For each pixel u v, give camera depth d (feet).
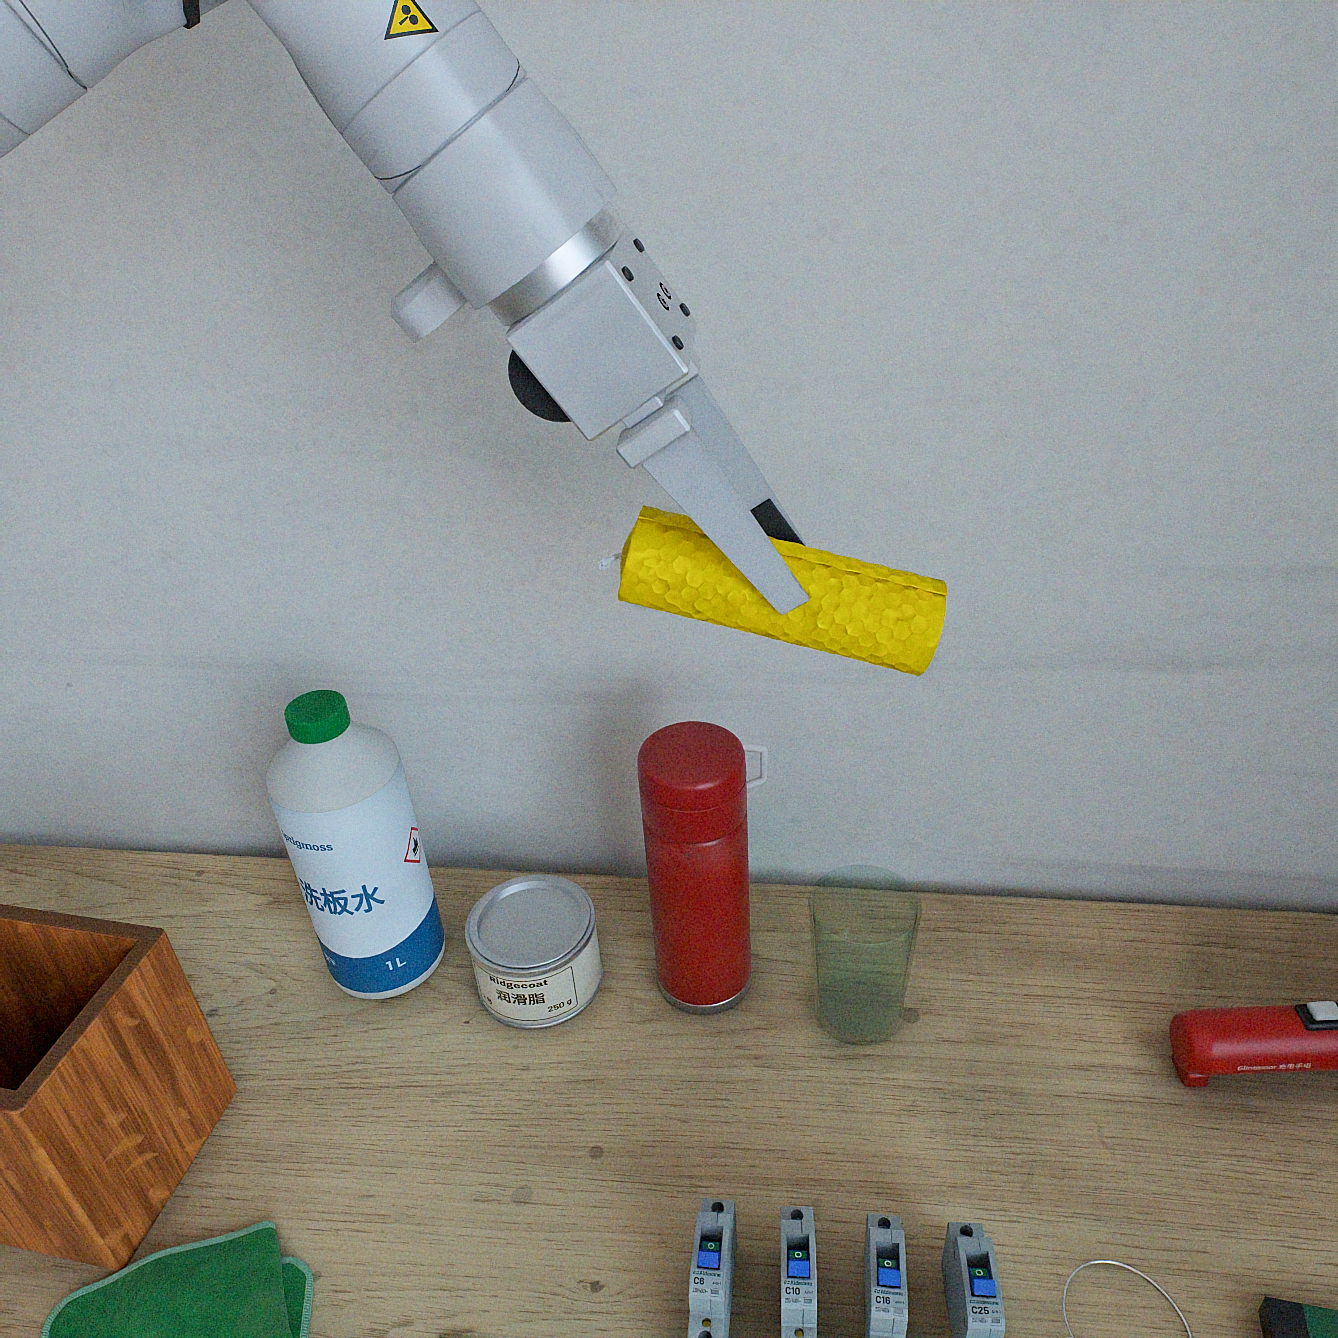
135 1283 2.022
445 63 1.247
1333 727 2.433
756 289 2.059
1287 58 1.748
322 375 2.271
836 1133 2.233
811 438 2.210
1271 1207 2.056
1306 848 2.632
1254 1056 2.180
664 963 2.456
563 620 2.538
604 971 2.618
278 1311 1.950
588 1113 2.303
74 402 2.382
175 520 2.521
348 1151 2.261
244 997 2.615
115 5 1.195
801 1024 2.459
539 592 2.503
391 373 2.249
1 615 2.750
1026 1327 1.906
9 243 2.198
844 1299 1.962
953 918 2.695
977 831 2.735
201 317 2.233
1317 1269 1.959
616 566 2.438
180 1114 2.209
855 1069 2.355
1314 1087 2.257
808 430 2.202
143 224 2.140
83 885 2.969
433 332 2.188
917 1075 2.334
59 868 3.031
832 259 2.010
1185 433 2.107
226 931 2.797
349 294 2.166
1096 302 1.993
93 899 2.922
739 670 2.554
